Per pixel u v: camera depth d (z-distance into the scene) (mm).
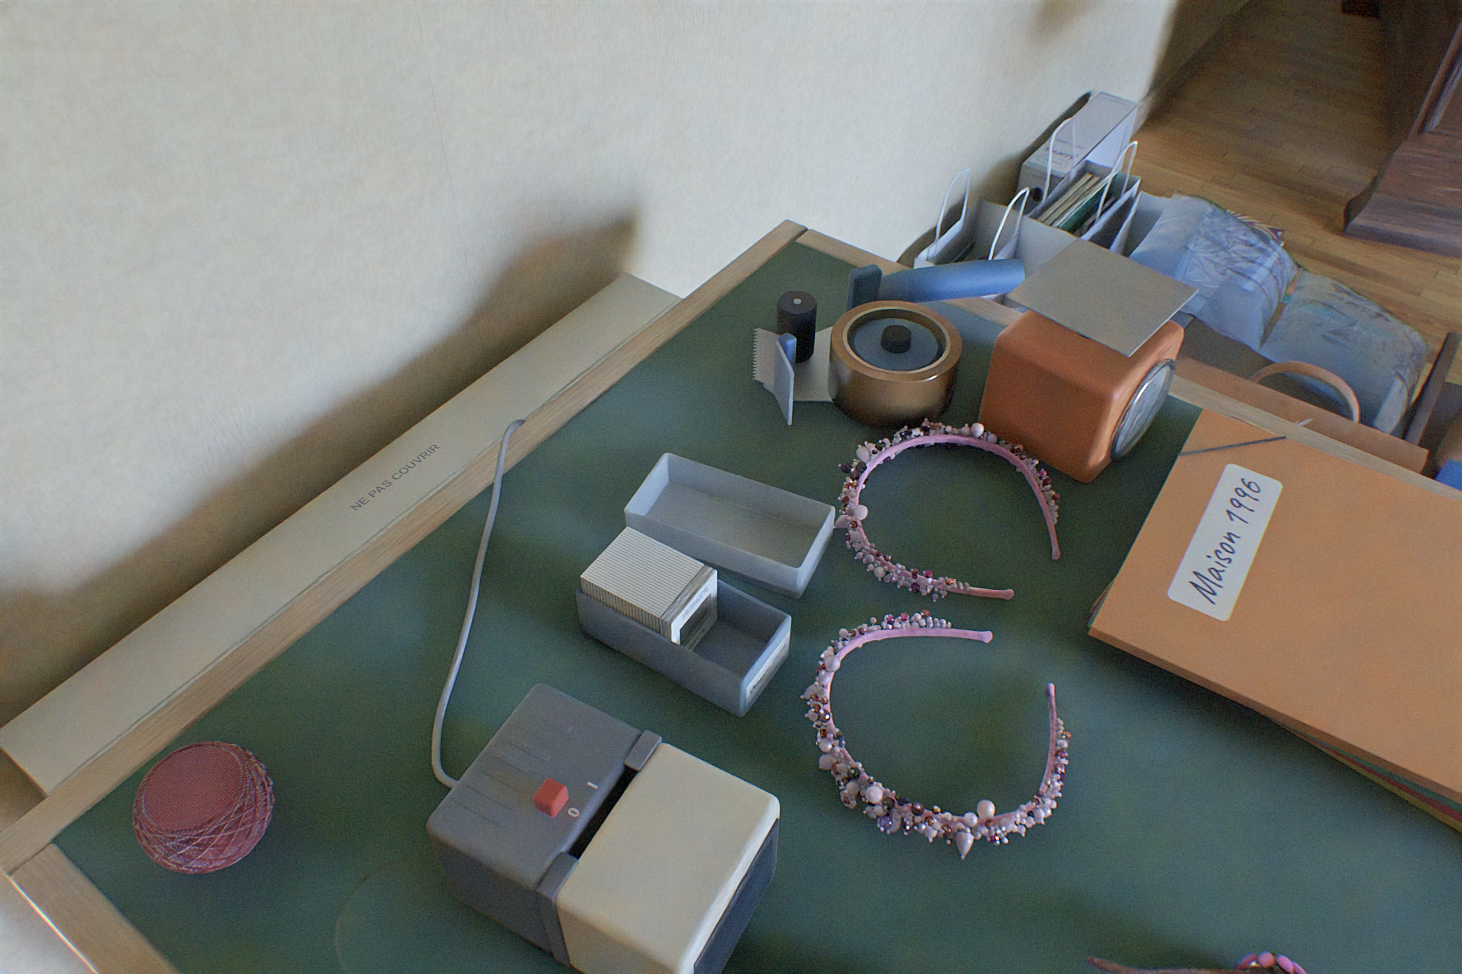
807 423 872
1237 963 583
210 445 845
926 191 1753
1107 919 600
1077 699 696
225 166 753
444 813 554
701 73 1144
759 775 660
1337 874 617
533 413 999
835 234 1557
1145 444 856
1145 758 668
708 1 1101
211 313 795
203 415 827
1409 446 1471
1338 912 602
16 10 608
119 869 619
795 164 1382
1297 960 584
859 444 855
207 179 747
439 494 818
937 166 1746
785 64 1264
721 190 1271
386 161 864
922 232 1813
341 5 772
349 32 786
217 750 616
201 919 599
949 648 724
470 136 923
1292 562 732
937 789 654
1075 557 777
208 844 588
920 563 773
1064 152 2015
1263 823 638
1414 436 1508
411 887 612
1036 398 805
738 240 1350
